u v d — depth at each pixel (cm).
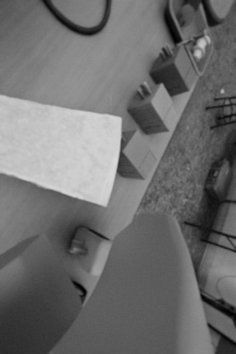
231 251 214.7
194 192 201.2
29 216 21.8
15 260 7.8
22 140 10.7
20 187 20.9
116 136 15.3
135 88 31.1
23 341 7.5
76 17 23.4
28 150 11.0
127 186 31.9
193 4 36.1
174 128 39.5
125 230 7.4
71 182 13.0
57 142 12.1
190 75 32.1
